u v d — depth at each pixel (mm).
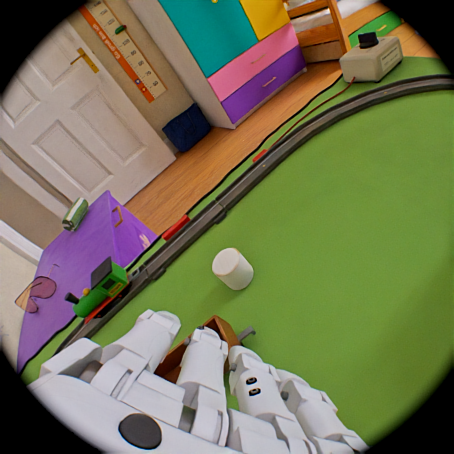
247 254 318
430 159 262
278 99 1860
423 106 325
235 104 1785
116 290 362
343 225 271
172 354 220
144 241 968
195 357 67
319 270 250
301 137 416
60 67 1423
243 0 1470
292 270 267
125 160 1928
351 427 149
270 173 415
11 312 680
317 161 370
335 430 52
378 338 181
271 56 1756
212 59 1561
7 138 1414
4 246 867
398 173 275
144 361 50
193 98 2089
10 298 719
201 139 2144
